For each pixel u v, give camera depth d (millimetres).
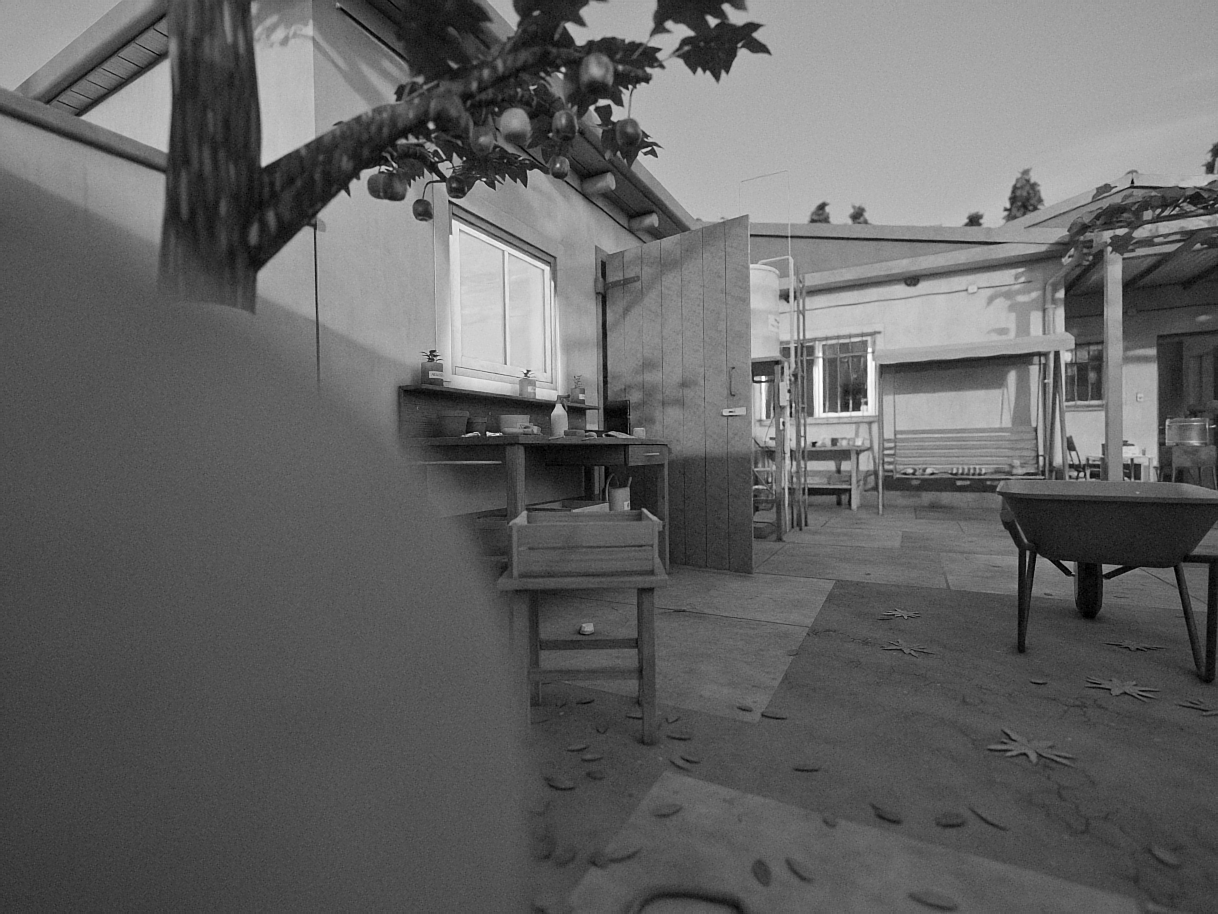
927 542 4284
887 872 971
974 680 1759
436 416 2461
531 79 1332
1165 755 1322
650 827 1096
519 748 198
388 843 148
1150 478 4944
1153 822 1089
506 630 192
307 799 129
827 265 6902
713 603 2680
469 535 177
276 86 2100
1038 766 1285
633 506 3695
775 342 4814
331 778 134
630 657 1999
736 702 1631
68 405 93
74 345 93
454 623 171
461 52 1031
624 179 3674
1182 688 1679
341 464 137
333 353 2059
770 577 3201
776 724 1499
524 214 3090
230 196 974
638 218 4204
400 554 153
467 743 175
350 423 139
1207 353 8382
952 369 6518
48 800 90
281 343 124
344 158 1039
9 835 86
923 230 6358
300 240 1950
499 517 2388
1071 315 7411
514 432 2207
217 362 113
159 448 104
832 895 923
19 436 88
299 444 128
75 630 93
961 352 5614
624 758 1345
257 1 2146
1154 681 1731
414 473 157
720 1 1084
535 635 1624
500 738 189
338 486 136
